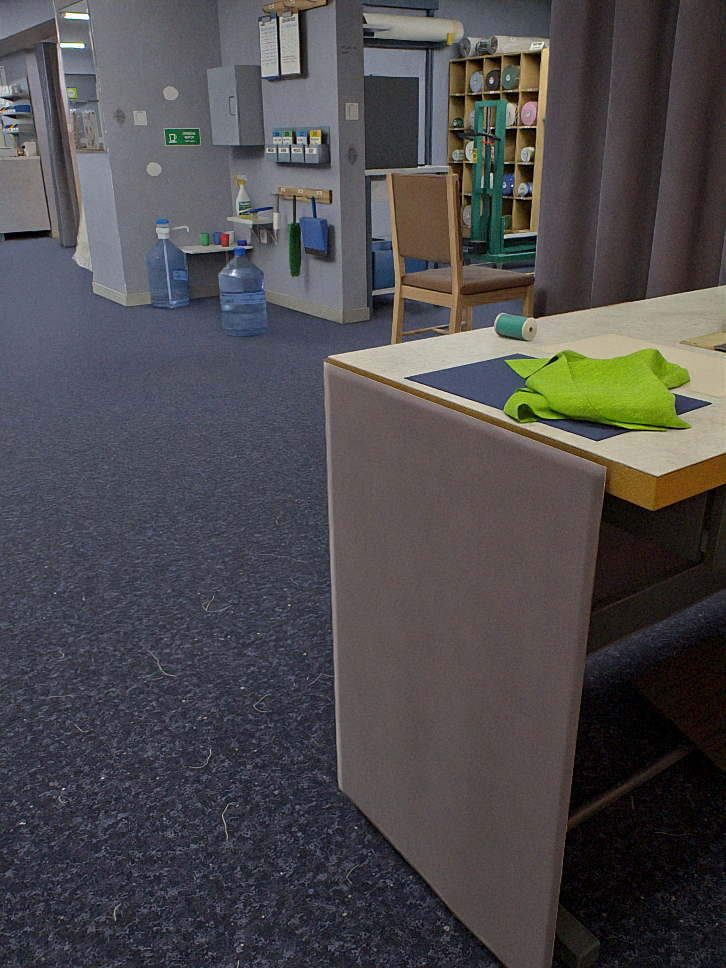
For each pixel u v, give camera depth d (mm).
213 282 6087
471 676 1034
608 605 1358
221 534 2442
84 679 1797
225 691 1750
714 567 867
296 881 1302
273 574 2214
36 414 3536
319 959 1178
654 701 1524
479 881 1137
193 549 2356
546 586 880
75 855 1356
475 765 1075
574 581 843
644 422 851
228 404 3627
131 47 5265
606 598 1378
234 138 5338
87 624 2000
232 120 5303
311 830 1397
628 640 1903
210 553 2331
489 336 1252
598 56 3418
